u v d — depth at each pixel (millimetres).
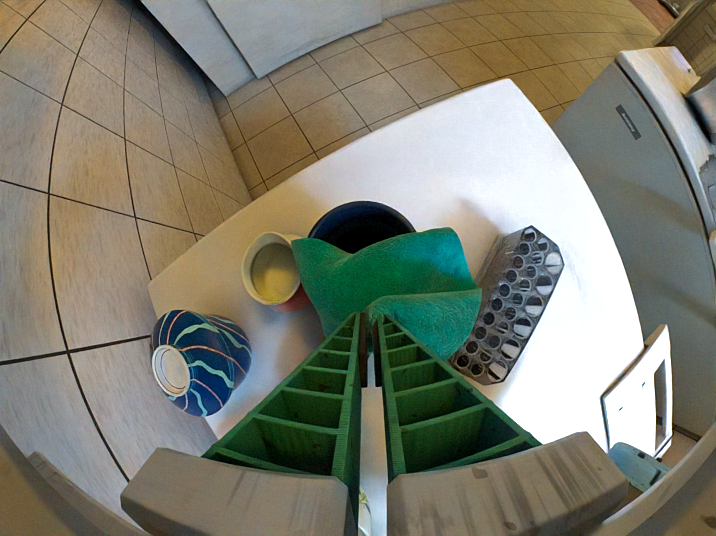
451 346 97
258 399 291
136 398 248
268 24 924
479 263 270
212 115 1204
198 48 885
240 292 301
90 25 282
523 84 1091
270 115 1251
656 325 478
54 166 218
